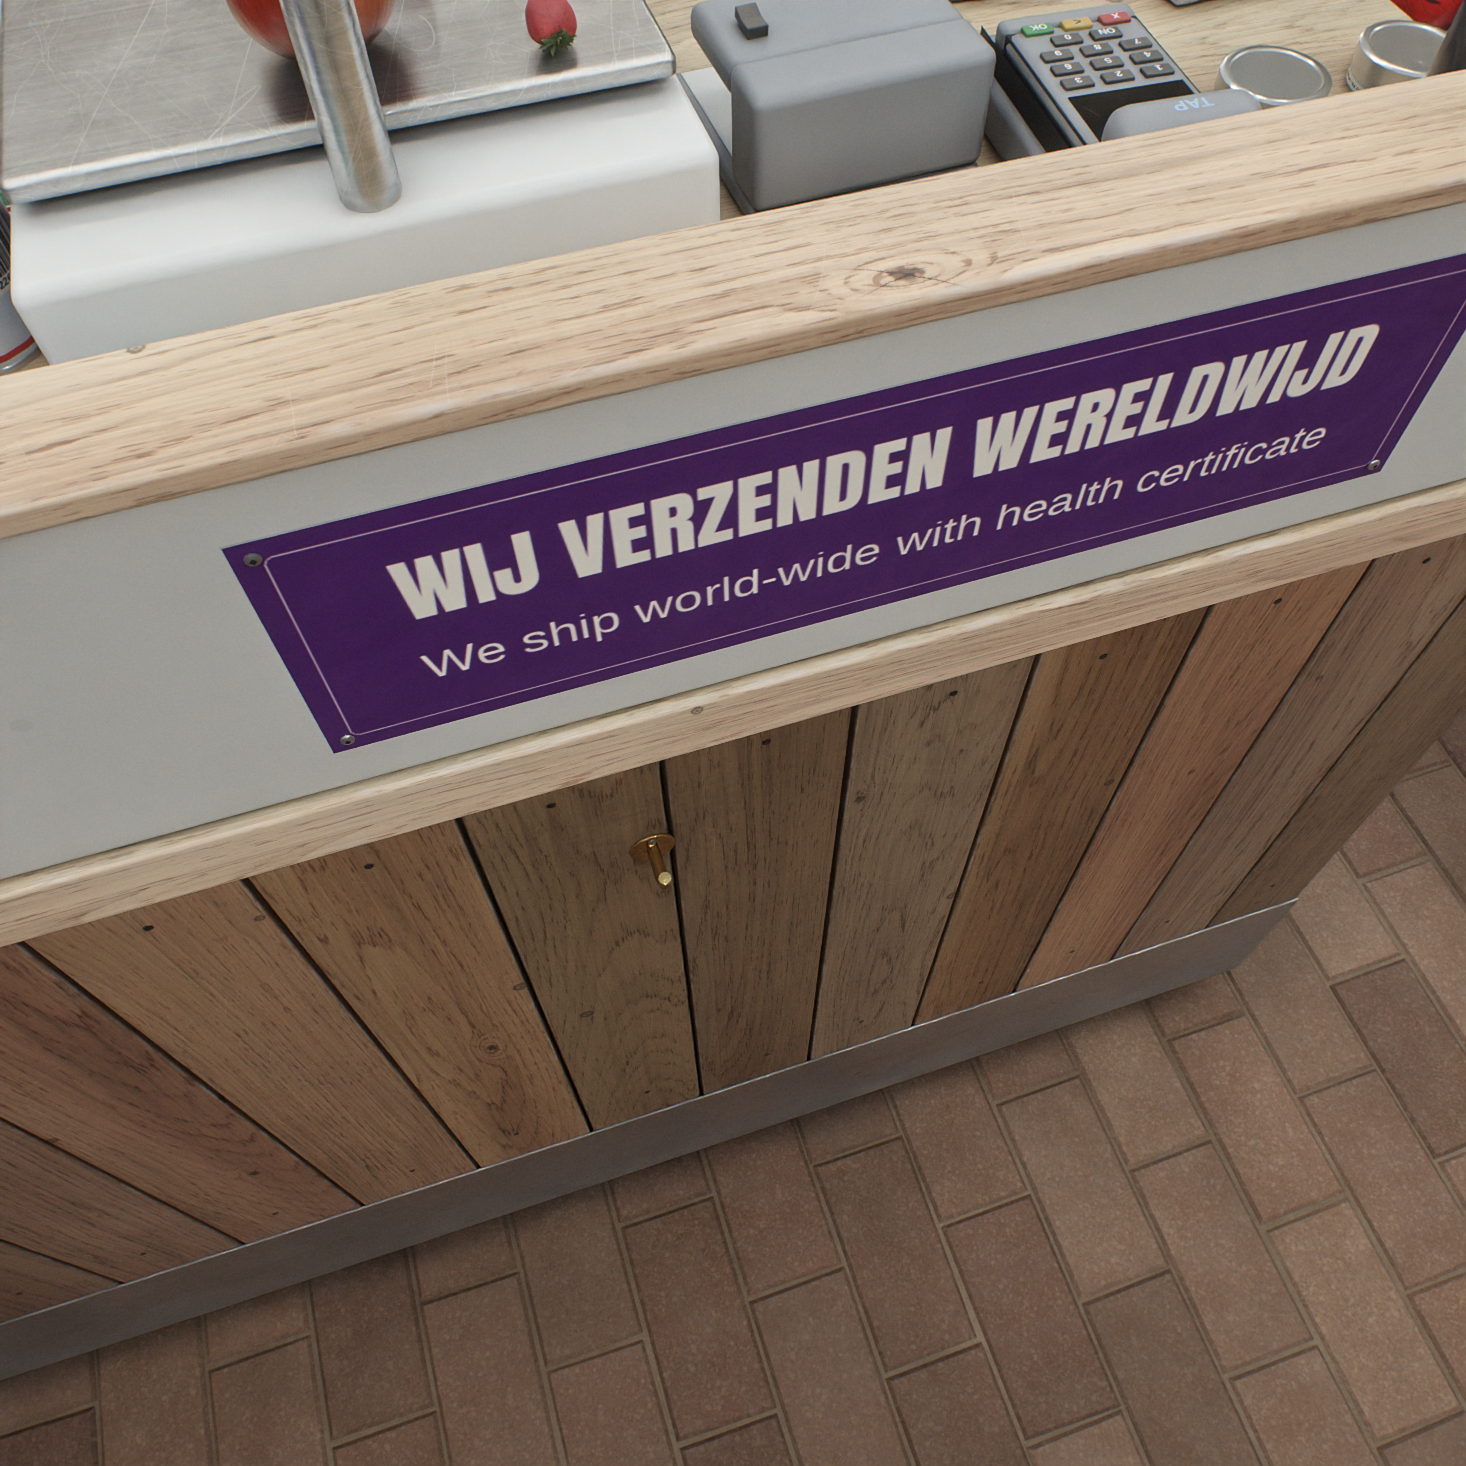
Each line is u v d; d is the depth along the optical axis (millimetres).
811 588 475
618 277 371
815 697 534
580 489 392
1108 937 1099
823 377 387
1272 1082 1340
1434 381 495
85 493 328
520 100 572
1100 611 551
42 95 565
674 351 354
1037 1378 1189
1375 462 529
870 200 390
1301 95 695
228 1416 1175
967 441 433
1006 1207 1273
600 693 489
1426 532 589
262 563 375
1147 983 1276
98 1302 1033
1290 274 416
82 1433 1167
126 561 358
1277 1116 1320
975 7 794
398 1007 741
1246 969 1410
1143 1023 1377
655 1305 1226
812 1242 1257
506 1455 1157
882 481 437
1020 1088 1341
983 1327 1214
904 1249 1253
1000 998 1144
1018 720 693
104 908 492
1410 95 421
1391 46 723
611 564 427
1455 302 456
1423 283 441
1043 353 409
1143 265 383
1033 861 881
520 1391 1186
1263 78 705
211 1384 1190
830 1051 1114
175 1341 1210
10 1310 983
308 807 483
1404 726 899
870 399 401
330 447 341
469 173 560
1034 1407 1176
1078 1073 1351
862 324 367
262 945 627
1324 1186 1281
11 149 542
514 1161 1075
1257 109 591
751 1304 1227
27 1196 800
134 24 597
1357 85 732
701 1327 1215
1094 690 690
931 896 873
